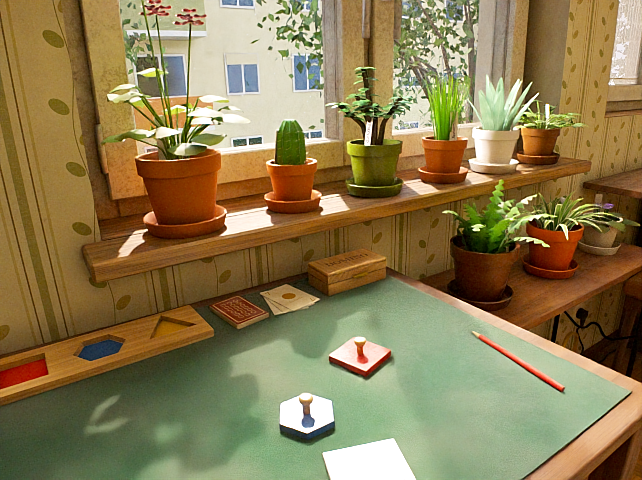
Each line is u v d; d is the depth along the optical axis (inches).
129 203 32.64
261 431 19.42
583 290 40.21
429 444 18.42
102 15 27.79
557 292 40.03
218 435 19.24
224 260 32.60
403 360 24.11
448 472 17.02
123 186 31.22
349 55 38.20
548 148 47.00
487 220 37.73
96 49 28.13
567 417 19.51
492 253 37.15
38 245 25.83
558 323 60.11
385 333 26.75
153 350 24.95
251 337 26.74
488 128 43.13
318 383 22.48
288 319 28.66
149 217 29.58
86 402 21.37
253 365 24.06
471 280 37.06
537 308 37.40
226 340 26.48
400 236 41.52
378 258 33.41
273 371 23.52
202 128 27.08
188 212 27.56
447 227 44.73
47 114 24.40
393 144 34.59
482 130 42.68
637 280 56.17
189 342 26.11
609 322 73.21
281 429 19.37
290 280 34.46
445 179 39.50
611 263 45.77
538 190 51.77
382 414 20.23
